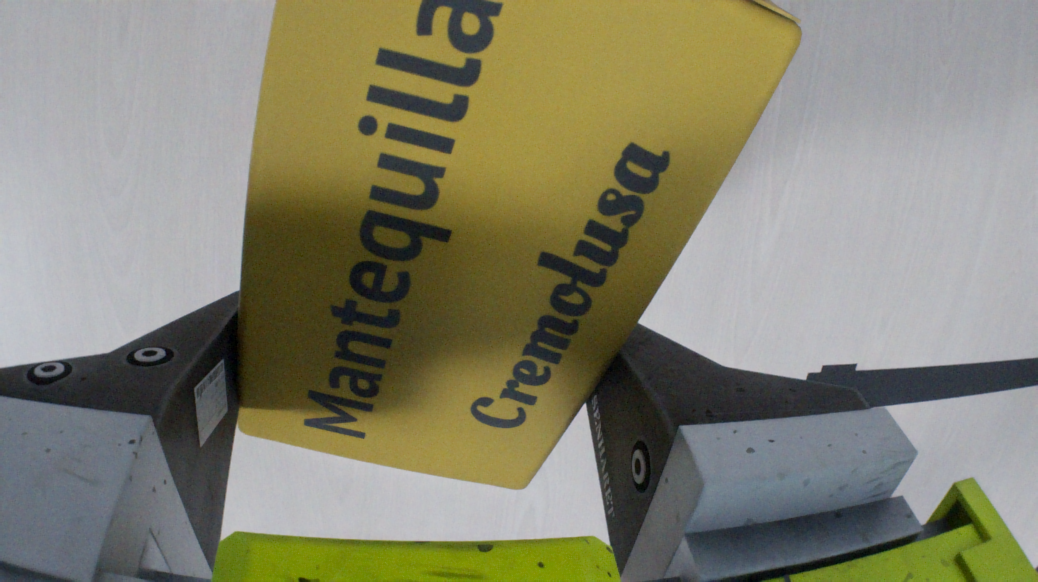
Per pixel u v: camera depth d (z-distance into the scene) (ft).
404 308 0.330
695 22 0.234
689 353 0.364
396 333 0.342
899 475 0.267
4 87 0.528
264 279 0.316
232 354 0.373
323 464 0.771
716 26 0.235
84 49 0.539
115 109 0.571
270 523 0.796
